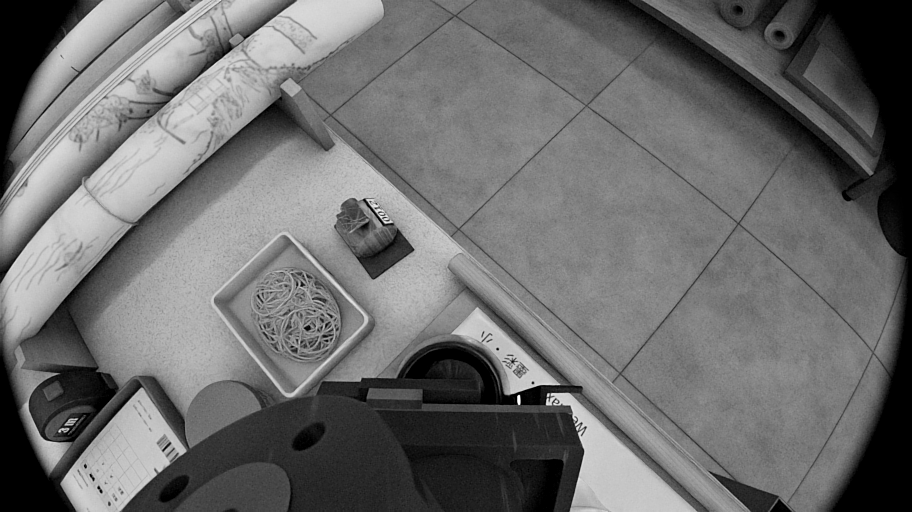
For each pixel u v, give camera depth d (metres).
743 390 1.001
